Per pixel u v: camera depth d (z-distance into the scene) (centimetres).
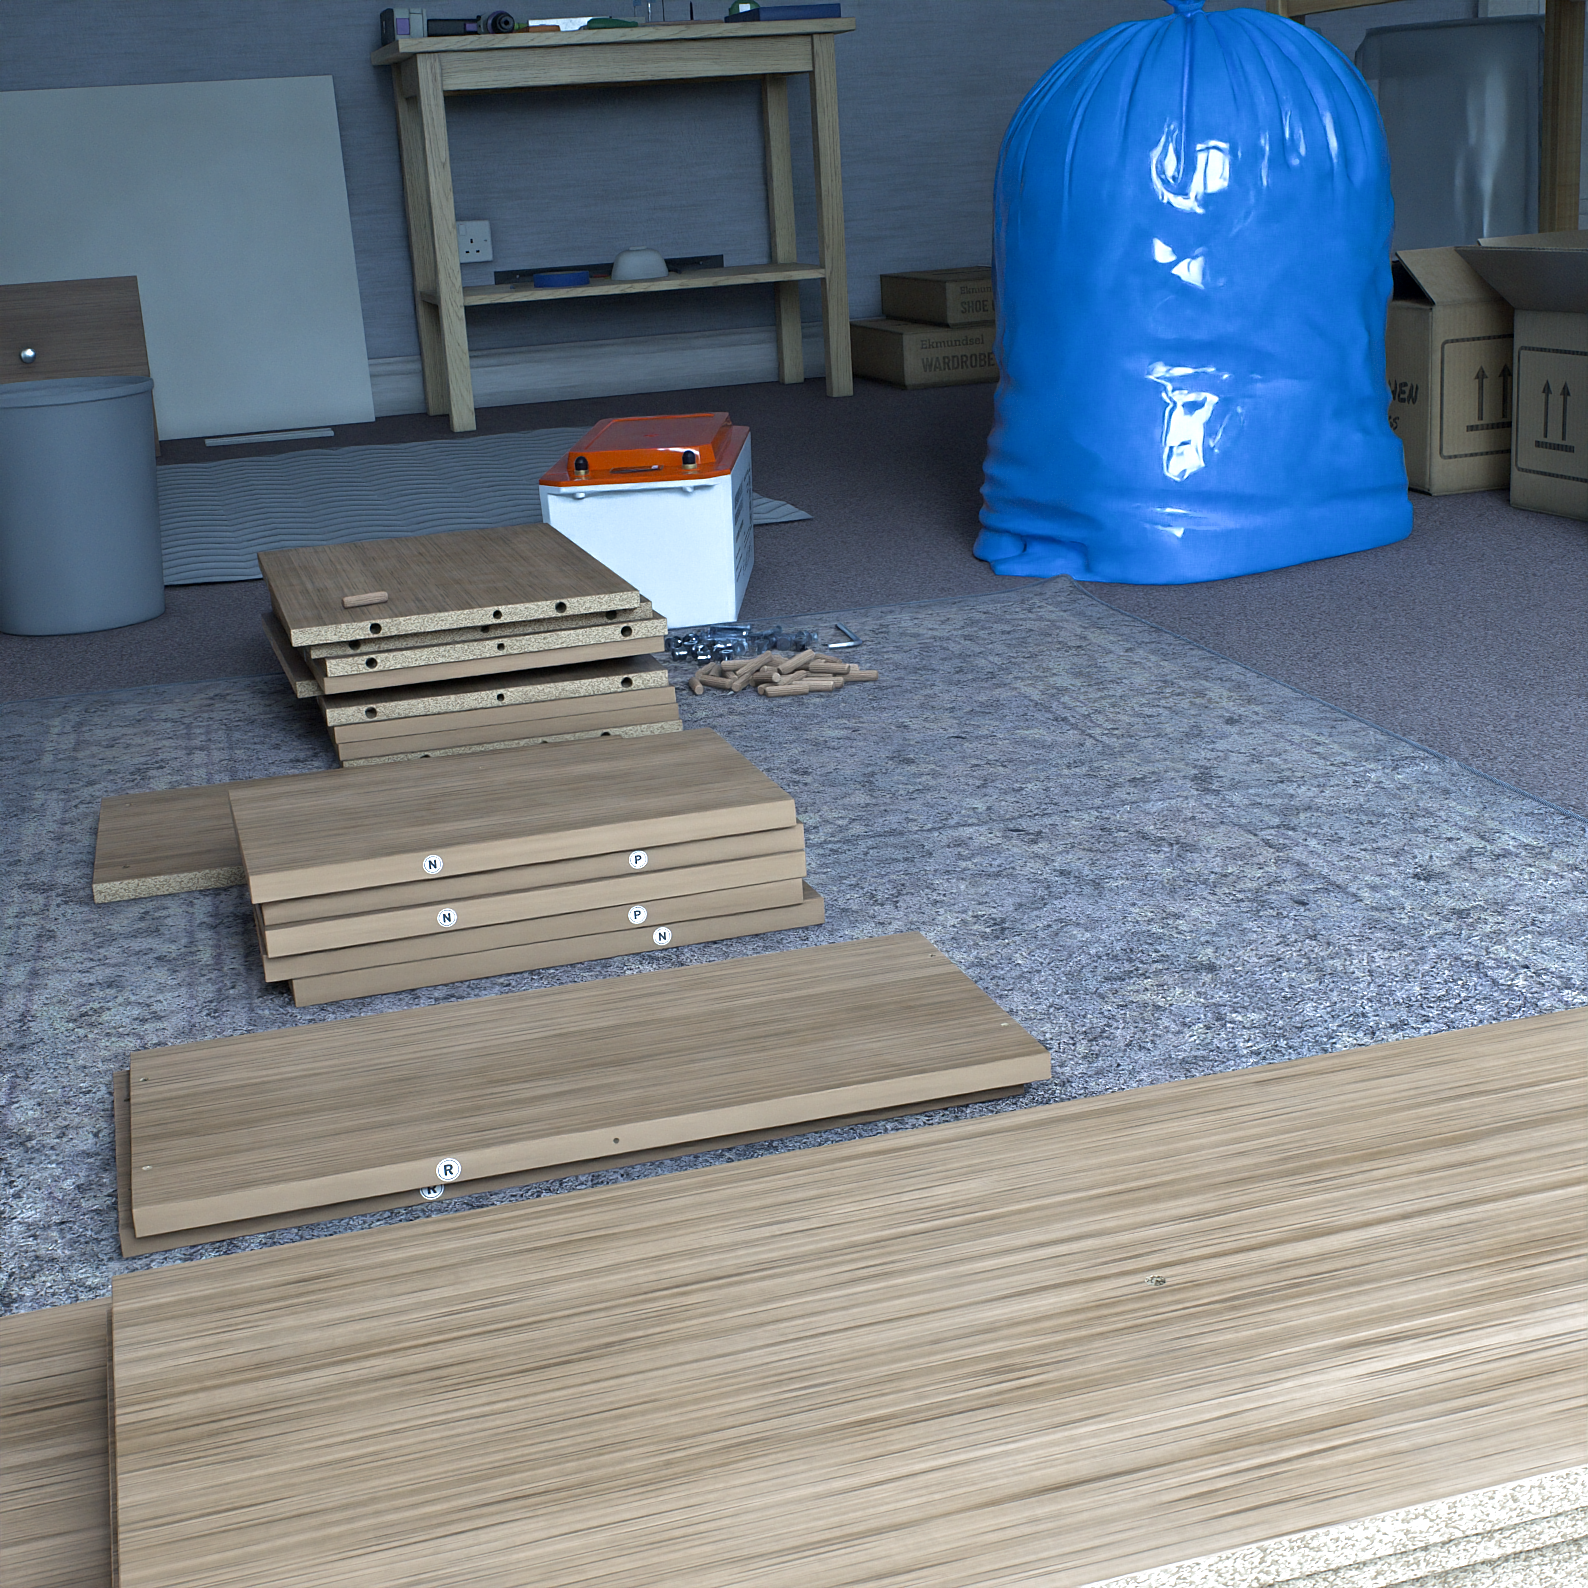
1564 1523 70.5
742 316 509.9
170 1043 136.8
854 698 211.5
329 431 460.7
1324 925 144.5
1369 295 264.0
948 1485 70.1
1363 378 264.9
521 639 195.7
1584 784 173.3
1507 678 206.7
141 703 228.1
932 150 513.1
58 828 184.8
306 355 477.1
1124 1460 70.9
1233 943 142.3
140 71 463.2
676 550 248.3
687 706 212.4
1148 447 255.8
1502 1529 69.8
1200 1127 92.4
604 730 199.5
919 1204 87.4
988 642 231.4
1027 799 175.9
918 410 440.3
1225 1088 95.7
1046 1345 77.4
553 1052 123.6
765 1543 67.8
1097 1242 83.9
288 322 475.5
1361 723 191.8
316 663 197.1
